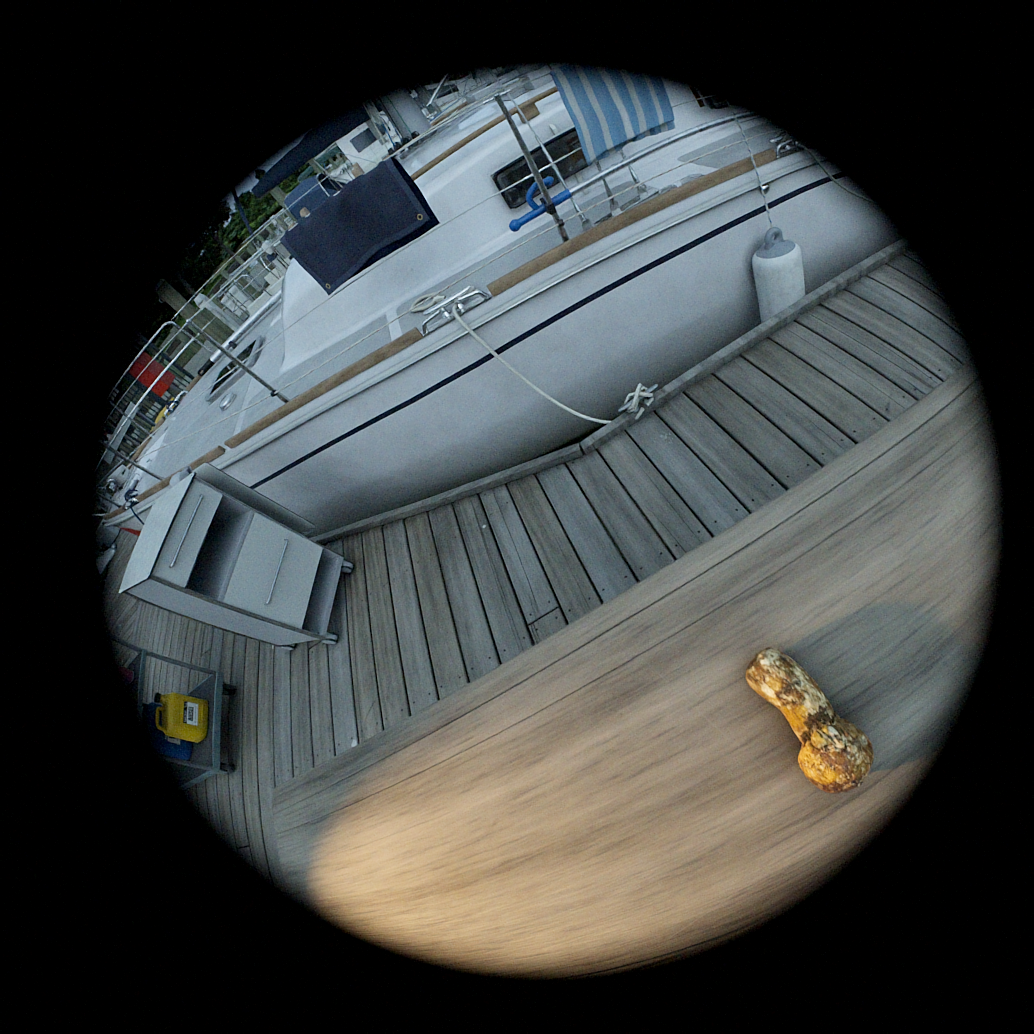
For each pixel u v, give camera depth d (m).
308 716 1.709
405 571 1.864
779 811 0.287
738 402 1.501
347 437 2.059
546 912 0.318
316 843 0.448
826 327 1.478
